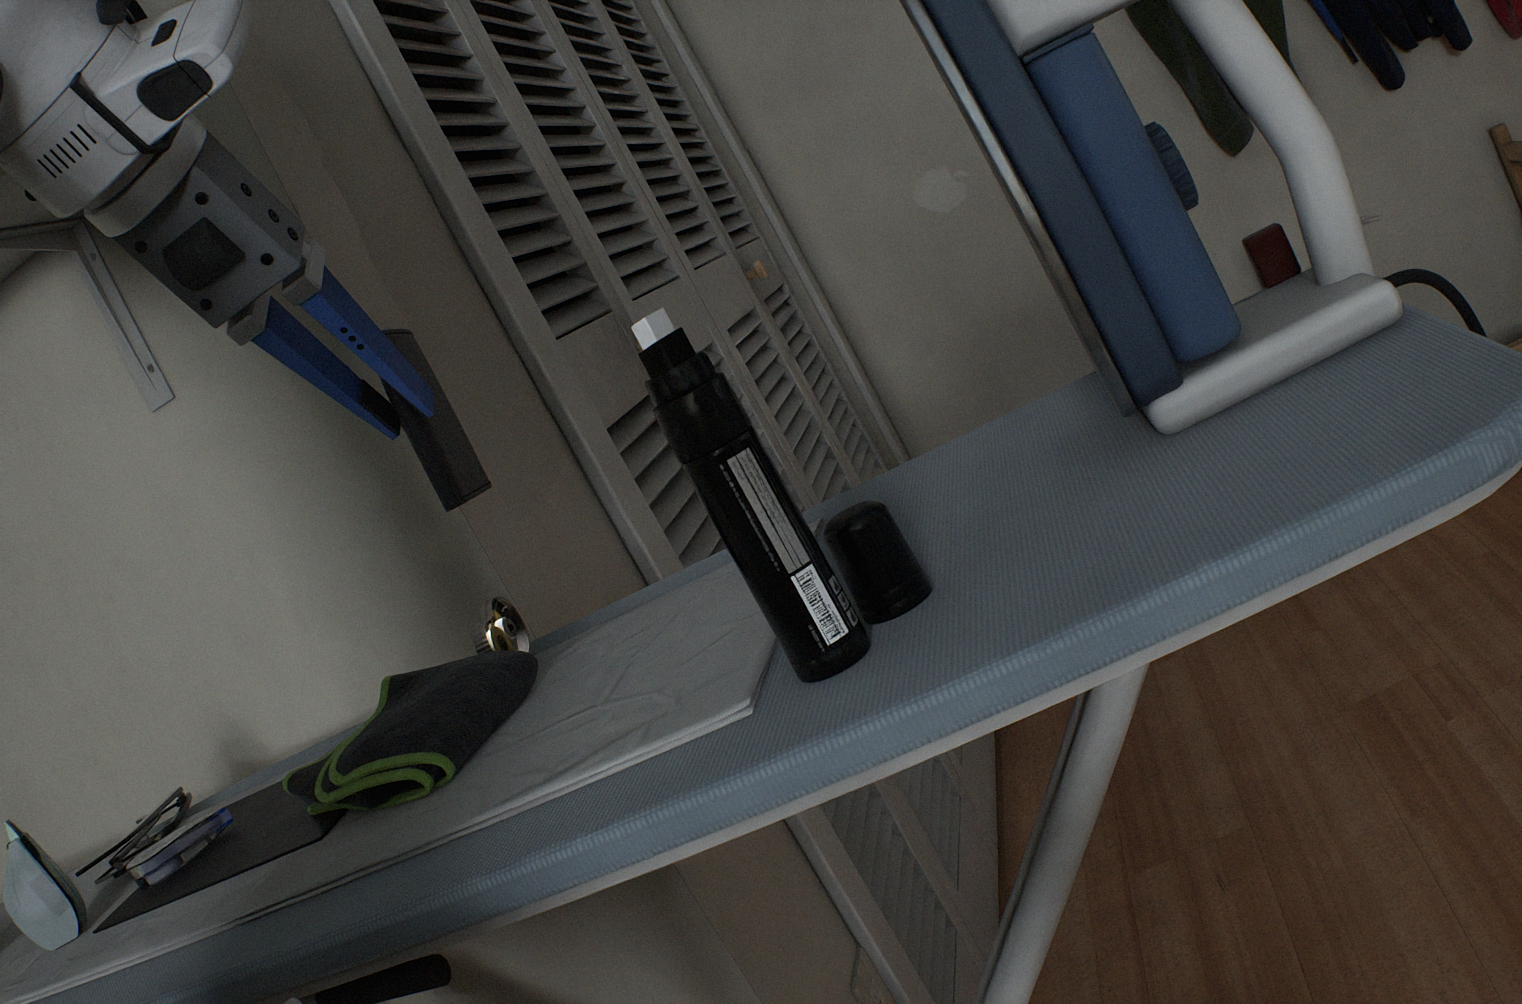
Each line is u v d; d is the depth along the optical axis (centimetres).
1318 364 52.4
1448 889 141.2
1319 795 175.1
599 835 44.9
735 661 54.2
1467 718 170.8
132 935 60.5
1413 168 257.2
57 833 103.9
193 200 57.5
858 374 265.6
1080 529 49.0
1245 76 52.6
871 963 121.7
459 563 91.2
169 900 63.2
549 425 111.2
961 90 51.2
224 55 51.7
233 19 53.3
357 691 95.1
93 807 102.4
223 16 52.9
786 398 221.0
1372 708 187.8
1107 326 52.1
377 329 68.1
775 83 272.3
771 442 189.8
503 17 276.2
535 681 69.9
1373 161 258.3
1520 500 220.2
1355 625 214.4
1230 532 40.9
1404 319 51.7
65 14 50.0
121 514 94.3
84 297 90.2
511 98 149.6
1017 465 62.6
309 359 66.4
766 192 263.2
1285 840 169.9
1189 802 192.5
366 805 60.1
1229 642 235.1
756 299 225.7
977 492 61.7
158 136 53.1
